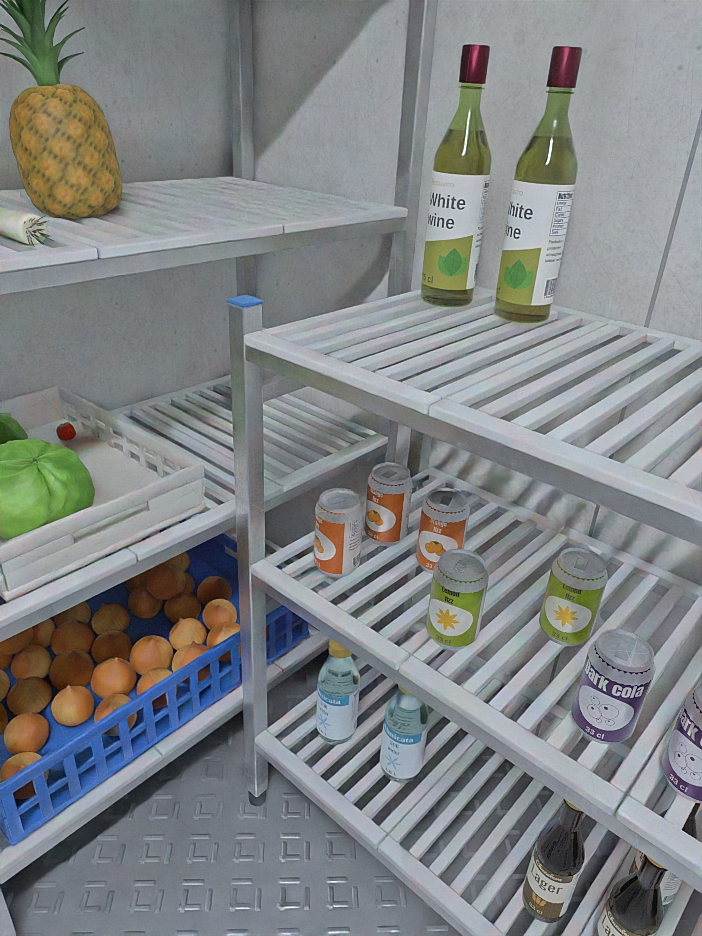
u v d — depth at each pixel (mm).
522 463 609
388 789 1082
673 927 921
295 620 1311
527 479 1151
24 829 975
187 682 1203
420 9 956
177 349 1399
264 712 1155
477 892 1143
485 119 992
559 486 591
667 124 839
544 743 733
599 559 841
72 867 1146
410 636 1494
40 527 823
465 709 770
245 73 1230
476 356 784
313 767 1111
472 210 889
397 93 1073
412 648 849
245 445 891
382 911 1109
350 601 921
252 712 1135
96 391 1297
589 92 886
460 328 875
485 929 907
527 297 883
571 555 845
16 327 1142
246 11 1188
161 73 1167
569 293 994
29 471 852
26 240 711
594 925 919
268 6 1185
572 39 879
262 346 795
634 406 985
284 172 1289
